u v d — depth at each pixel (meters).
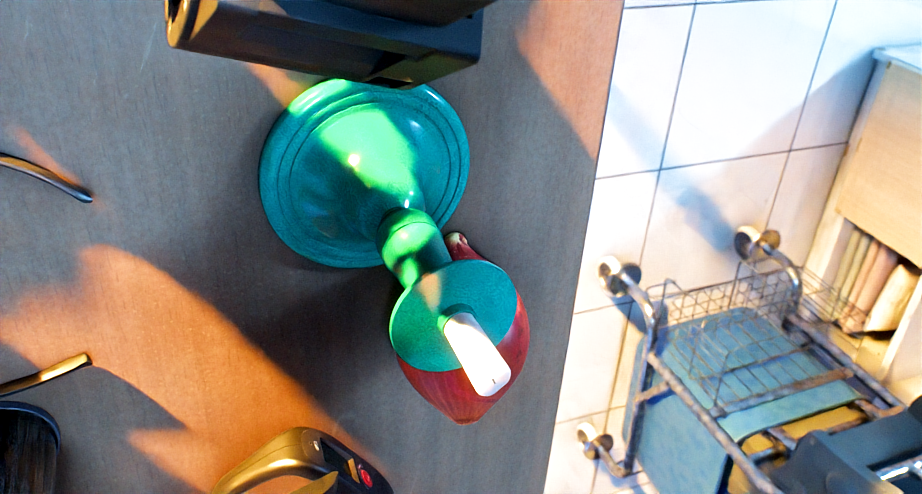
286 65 0.204
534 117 0.403
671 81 1.366
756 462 1.218
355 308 0.424
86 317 0.367
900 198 1.477
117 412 0.401
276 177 0.358
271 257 0.388
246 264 0.385
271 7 0.163
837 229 1.649
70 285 0.356
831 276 1.717
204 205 0.361
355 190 0.346
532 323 0.481
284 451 0.427
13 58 0.301
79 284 0.358
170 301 0.380
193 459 0.436
